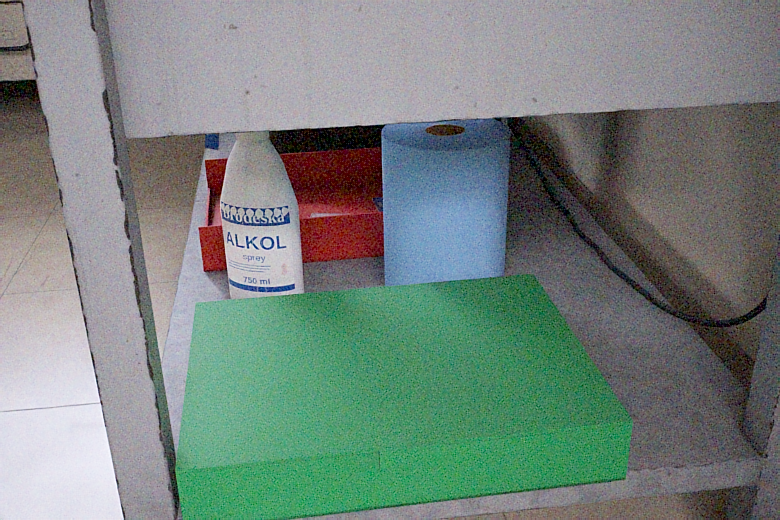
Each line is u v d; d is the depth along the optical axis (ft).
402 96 1.905
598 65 1.934
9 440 3.315
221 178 4.143
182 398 2.639
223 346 2.546
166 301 4.325
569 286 3.261
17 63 6.698
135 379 1.965
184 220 5.281
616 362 2.775
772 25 1.947
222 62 1.823
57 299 4.368
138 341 1.925
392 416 2.214
